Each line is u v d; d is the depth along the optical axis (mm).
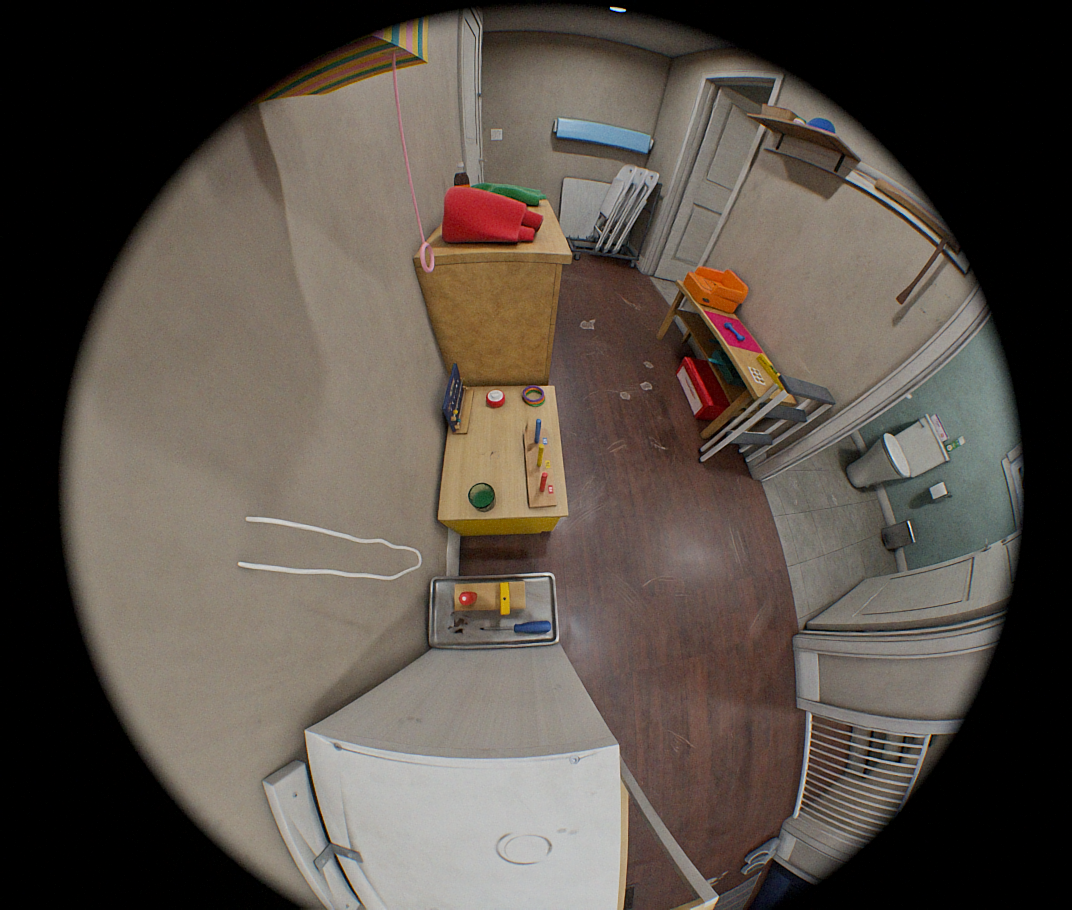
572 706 285
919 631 305
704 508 1144
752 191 726
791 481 1264
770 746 669
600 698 799
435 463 774
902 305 302
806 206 492
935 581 406
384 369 449
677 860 182
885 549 1118
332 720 198
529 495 767
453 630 617
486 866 116
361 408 381
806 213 515
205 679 86
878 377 500
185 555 100
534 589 678
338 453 325
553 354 1498
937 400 642
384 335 434
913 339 308
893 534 1059
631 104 932
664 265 2055
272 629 180
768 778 588
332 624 278
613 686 819
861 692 450
